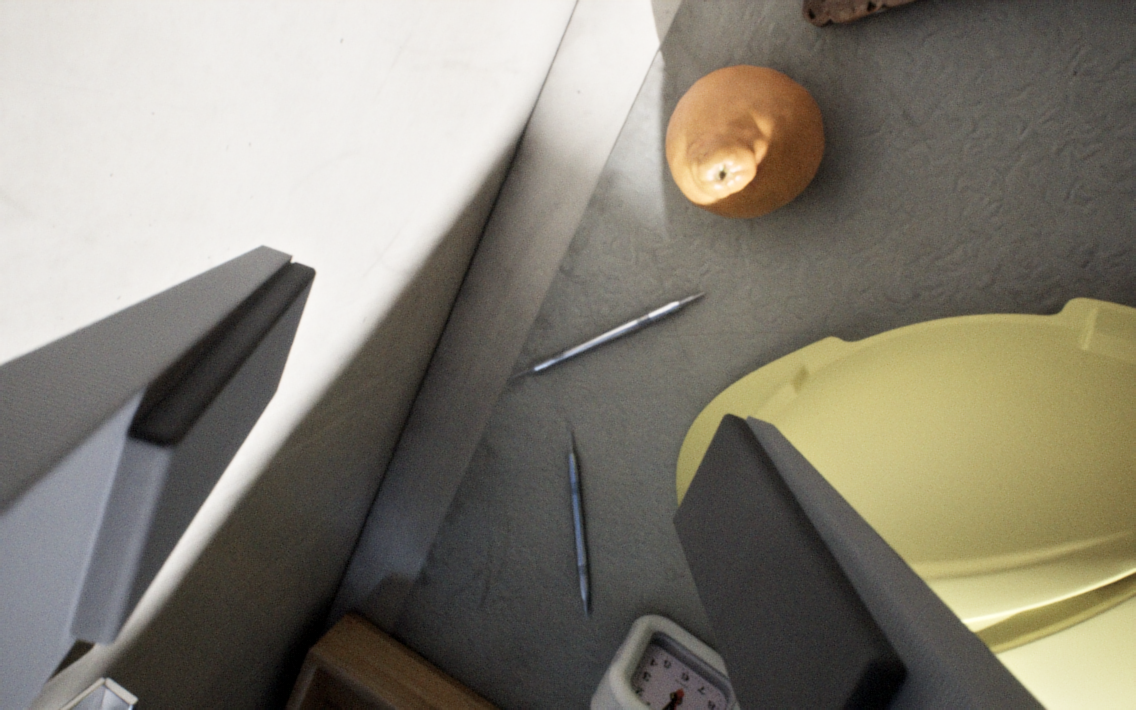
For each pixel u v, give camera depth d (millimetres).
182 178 269
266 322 54
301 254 354
